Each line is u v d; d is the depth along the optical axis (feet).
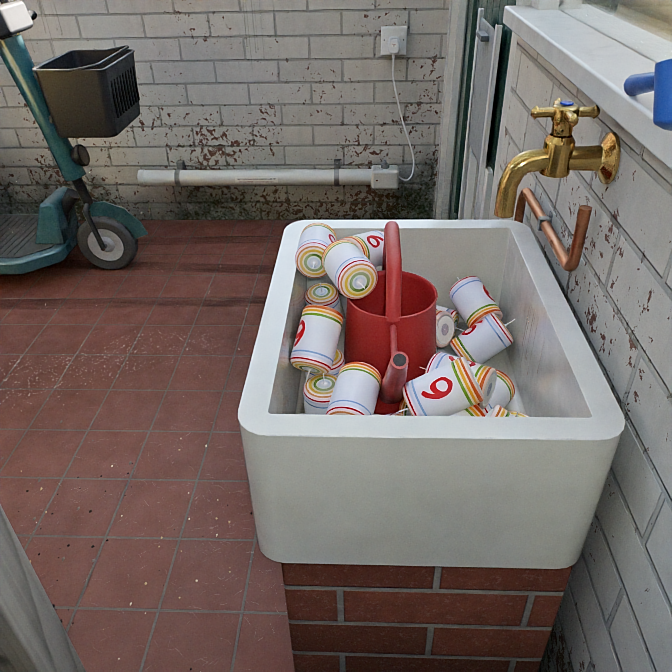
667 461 1.782
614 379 2.164
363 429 1.898
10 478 4.489
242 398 2.030
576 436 1.855
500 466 1.926
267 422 1.933
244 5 6.660
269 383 2.091
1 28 5.422
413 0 6.568
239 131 7.450
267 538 2.204
